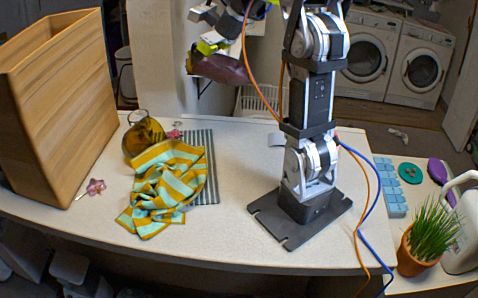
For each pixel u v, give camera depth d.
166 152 0.653
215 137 0.764
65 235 0.541
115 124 0.766
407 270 0.559
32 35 0.563
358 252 0.521
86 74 0.590
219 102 1.596
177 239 0.543
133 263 1.196
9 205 0.553
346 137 0.783
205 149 0.724
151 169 0.619
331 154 0.500
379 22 2.190
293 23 0.393
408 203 0.743
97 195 0.607
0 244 0.952
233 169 0.684
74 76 0.545
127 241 0.529
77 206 0.579
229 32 0.584
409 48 2.294
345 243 0.543
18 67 0.370
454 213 0.569
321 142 0.498
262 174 0.676
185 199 0.605
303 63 0.418
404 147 2.225
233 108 2.359
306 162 0.498
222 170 0.681
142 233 0.533
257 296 1.096
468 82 1.986
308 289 1.381
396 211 0.691
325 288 1.056
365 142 0.771
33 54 0.402
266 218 0.576
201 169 0.662
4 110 0.405
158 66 0.727
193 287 1.279
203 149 0.699
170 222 0.567
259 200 0.609
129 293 1.160
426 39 2.197
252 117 1.734
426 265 0.510
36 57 0.412
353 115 2.516
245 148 0.737
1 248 0.985
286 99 2.406
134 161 0.628
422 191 0.775
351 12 2.177
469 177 0.521
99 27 0.597
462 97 2.098
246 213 0.595
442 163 0.820
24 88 0.397
